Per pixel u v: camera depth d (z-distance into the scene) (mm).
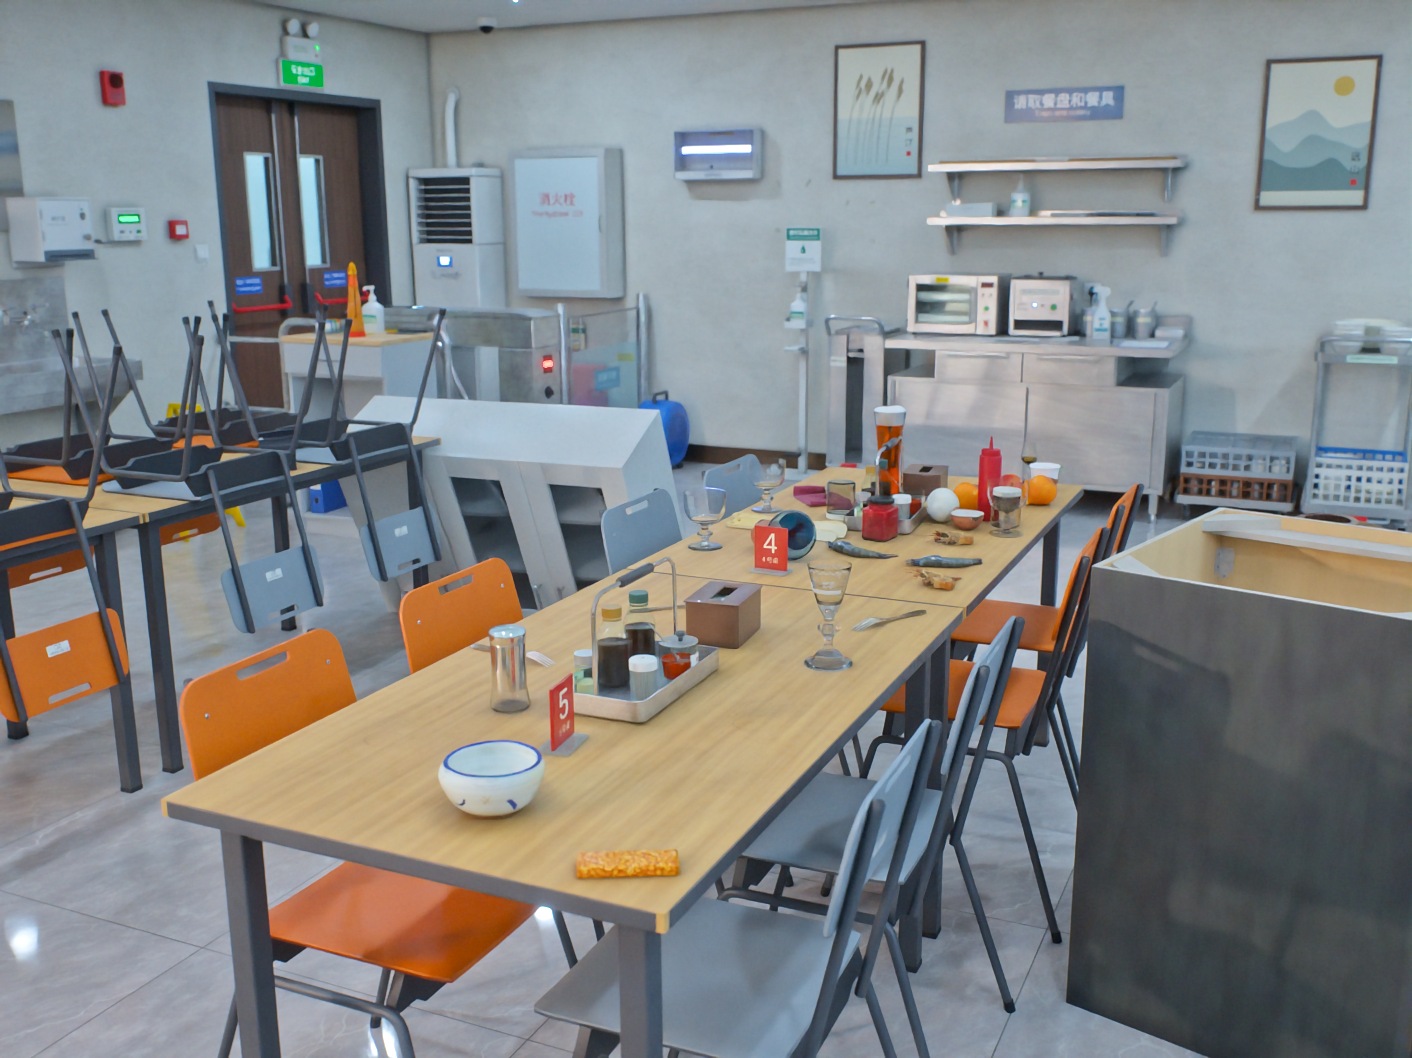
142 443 4133
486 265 8445
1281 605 2263
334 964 2822
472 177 8247
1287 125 6633
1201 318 6989
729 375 8157
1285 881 2342
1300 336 6813
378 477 4855
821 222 7722
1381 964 2263
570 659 2372
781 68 7632
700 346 8197
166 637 3716
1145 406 6570
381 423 4565
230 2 7045
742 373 8119
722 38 7739
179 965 2823
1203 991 2477
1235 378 6981
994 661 2295
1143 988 2554
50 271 6216
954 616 2606
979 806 3544
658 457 4722
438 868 1638
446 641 2630
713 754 1956
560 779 1874
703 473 3716
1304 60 6538
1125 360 6800
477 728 2060
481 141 8530
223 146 7291
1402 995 2250
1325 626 2223
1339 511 6166
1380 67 6413
